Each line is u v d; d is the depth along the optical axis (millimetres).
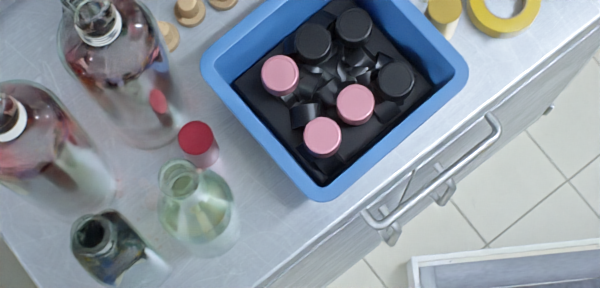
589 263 1718
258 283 940
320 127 910
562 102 1885
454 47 988
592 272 1715
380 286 1813
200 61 903
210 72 900
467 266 1718
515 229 1834
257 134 888
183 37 991
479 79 981
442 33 960
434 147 969
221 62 917
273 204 955
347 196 957
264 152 966
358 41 927
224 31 992
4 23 995
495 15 973
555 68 1237
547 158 1862
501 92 978
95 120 973
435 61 924
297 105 945
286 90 920
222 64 921
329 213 953
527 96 1292
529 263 1718
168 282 940
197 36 991
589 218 1838
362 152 951
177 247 947
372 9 961
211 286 939
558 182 1853
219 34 991
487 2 997
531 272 1715
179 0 967
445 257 1728
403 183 1170
